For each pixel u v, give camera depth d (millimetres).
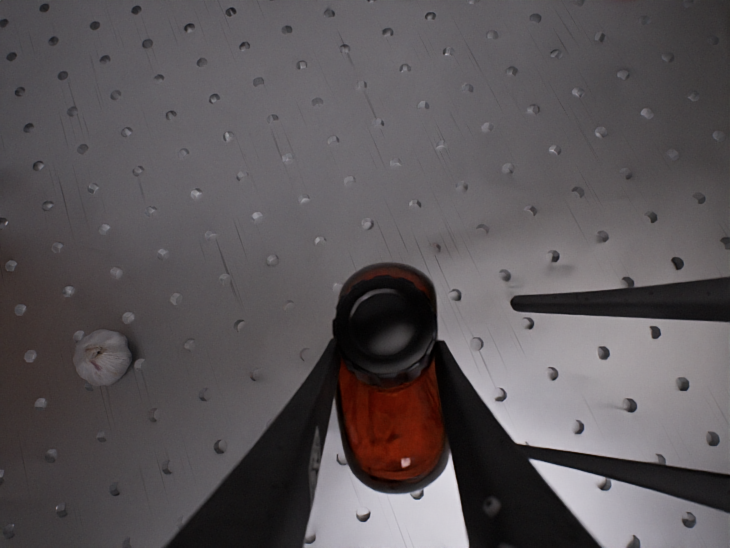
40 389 490
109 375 459
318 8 574
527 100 529
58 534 457
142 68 570
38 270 520
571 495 436
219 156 537
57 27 592
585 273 481
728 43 529
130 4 593
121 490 474
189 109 554
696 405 447
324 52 559
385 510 443
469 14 559
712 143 504
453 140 524
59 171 546
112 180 539
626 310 165
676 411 447
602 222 492
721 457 435
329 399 143
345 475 452
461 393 126
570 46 541
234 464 461
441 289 487
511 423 453
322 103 554
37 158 552
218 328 493
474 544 93
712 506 135
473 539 94
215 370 483
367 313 149
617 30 541
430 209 507
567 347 466
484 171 513
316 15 572
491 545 79
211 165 535
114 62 575
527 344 469
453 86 539
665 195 494
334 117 539
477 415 113
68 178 543
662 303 156
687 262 477
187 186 531
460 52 548
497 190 507
